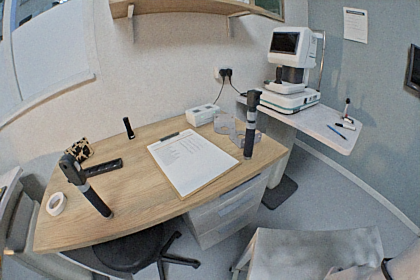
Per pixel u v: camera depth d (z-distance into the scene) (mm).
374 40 512
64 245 192
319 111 714
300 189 1154
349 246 176
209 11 577
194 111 709
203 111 680
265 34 851
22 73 304
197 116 655
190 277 642
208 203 474
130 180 415
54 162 522
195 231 540
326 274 148
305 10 903
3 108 263
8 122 264
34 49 303
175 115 824
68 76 515
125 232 279
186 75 745
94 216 292
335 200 967
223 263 720
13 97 298
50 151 490
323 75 1133
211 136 610
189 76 756
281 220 938
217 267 699
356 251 157
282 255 214
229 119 704
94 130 610
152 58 613
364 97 817
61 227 233
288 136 865
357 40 655
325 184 1143
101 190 373
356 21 563
